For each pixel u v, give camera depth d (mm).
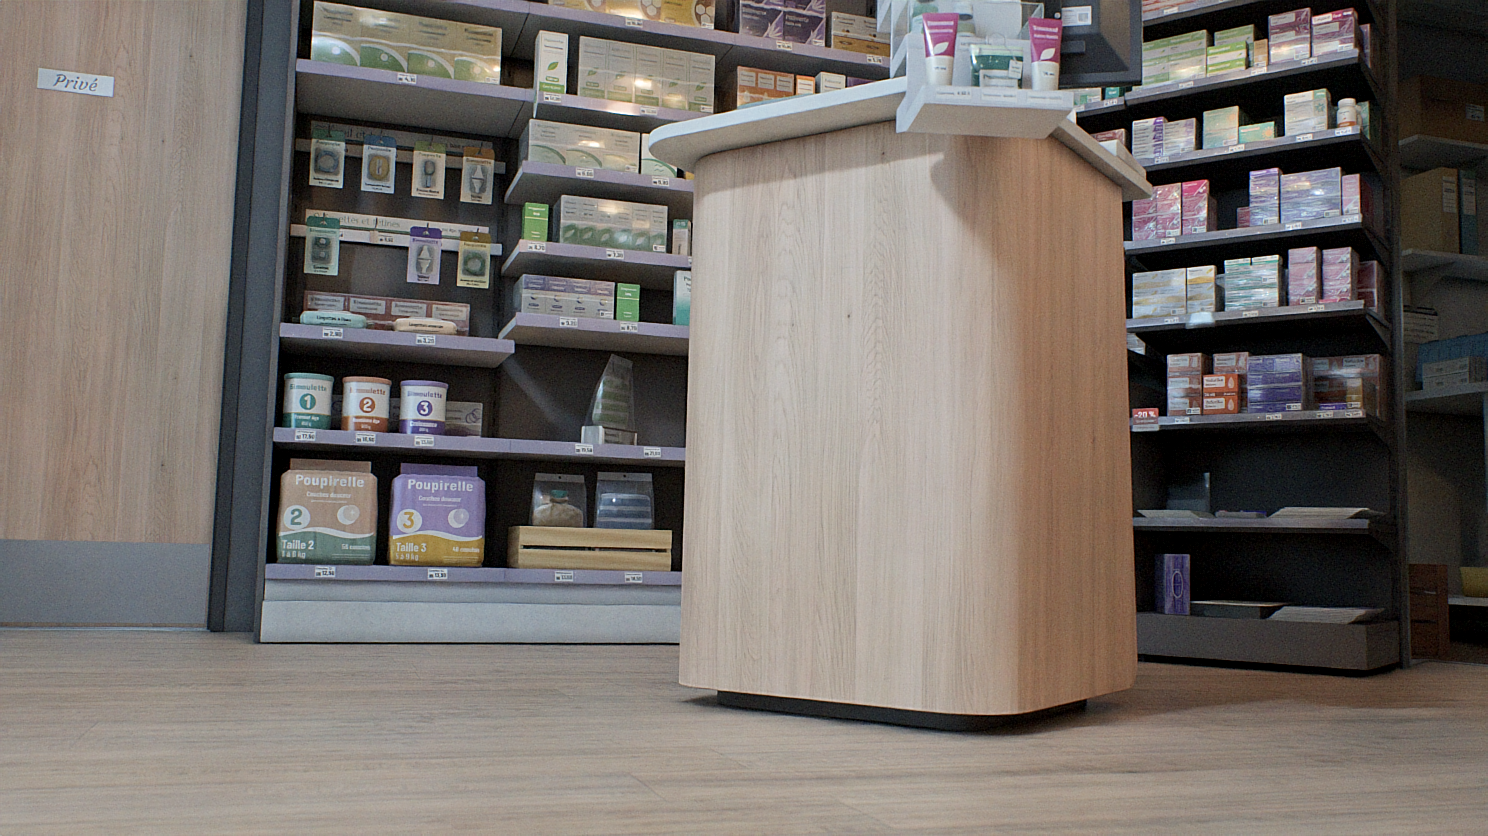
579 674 2807
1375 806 1523
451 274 4008
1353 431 3639
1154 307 3671
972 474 2039
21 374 3694
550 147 3765
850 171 2199
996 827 1350
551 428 4065
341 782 1502
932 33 1881
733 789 1523
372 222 3945
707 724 2073
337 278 3901
